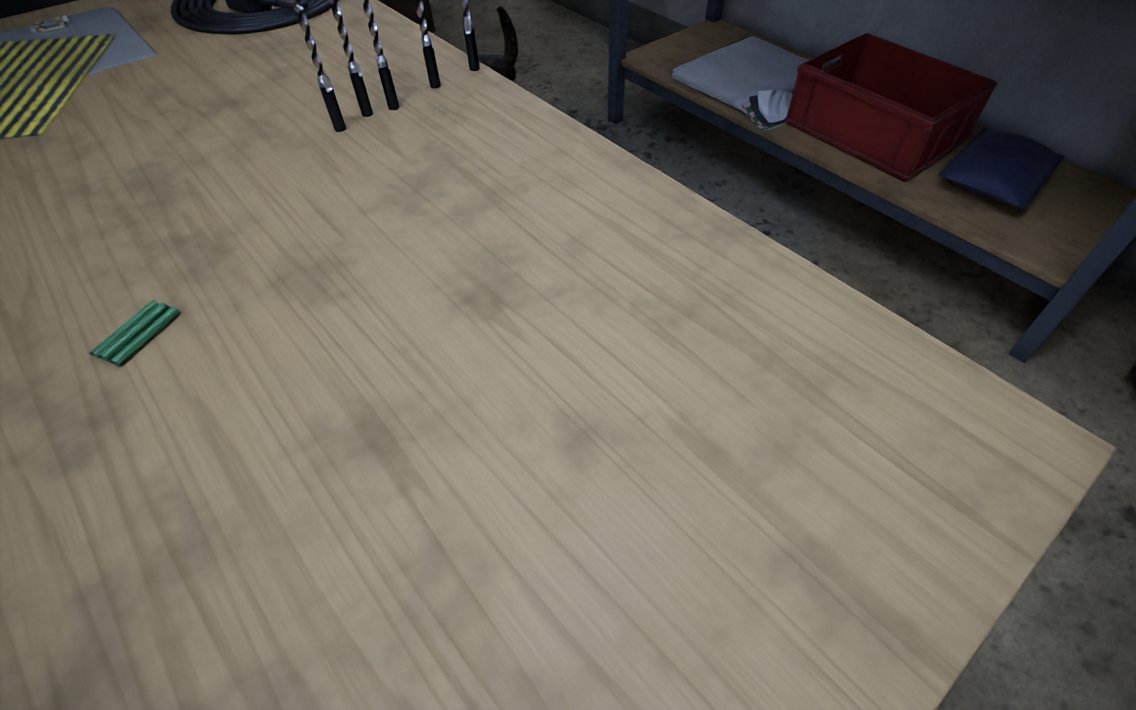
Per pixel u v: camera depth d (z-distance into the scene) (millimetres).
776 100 1739
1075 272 1244
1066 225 1412
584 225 435
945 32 1658
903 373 349
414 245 422
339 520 293
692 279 399
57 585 274
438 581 274
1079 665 1017
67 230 435
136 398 340
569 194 459
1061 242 1374
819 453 315
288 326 374
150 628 262
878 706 242
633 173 477
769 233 1735
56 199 458
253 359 357
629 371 350
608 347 362
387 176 475
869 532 288
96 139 512
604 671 250
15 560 281
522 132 516
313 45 465
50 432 326
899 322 374
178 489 304
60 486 305
